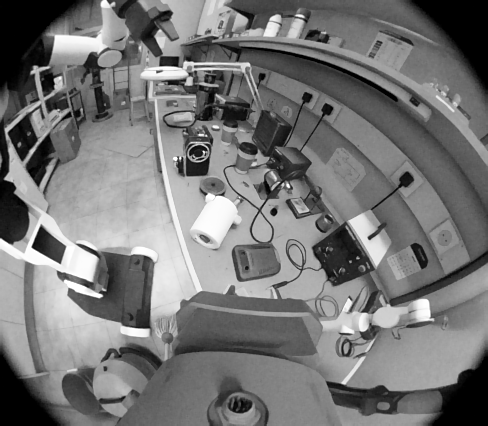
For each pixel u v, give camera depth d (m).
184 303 0.120
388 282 0.423
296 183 0.614
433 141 0.202
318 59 0.269
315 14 0.275
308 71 0.472
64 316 0.528
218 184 0.436
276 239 0.425
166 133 0.582
